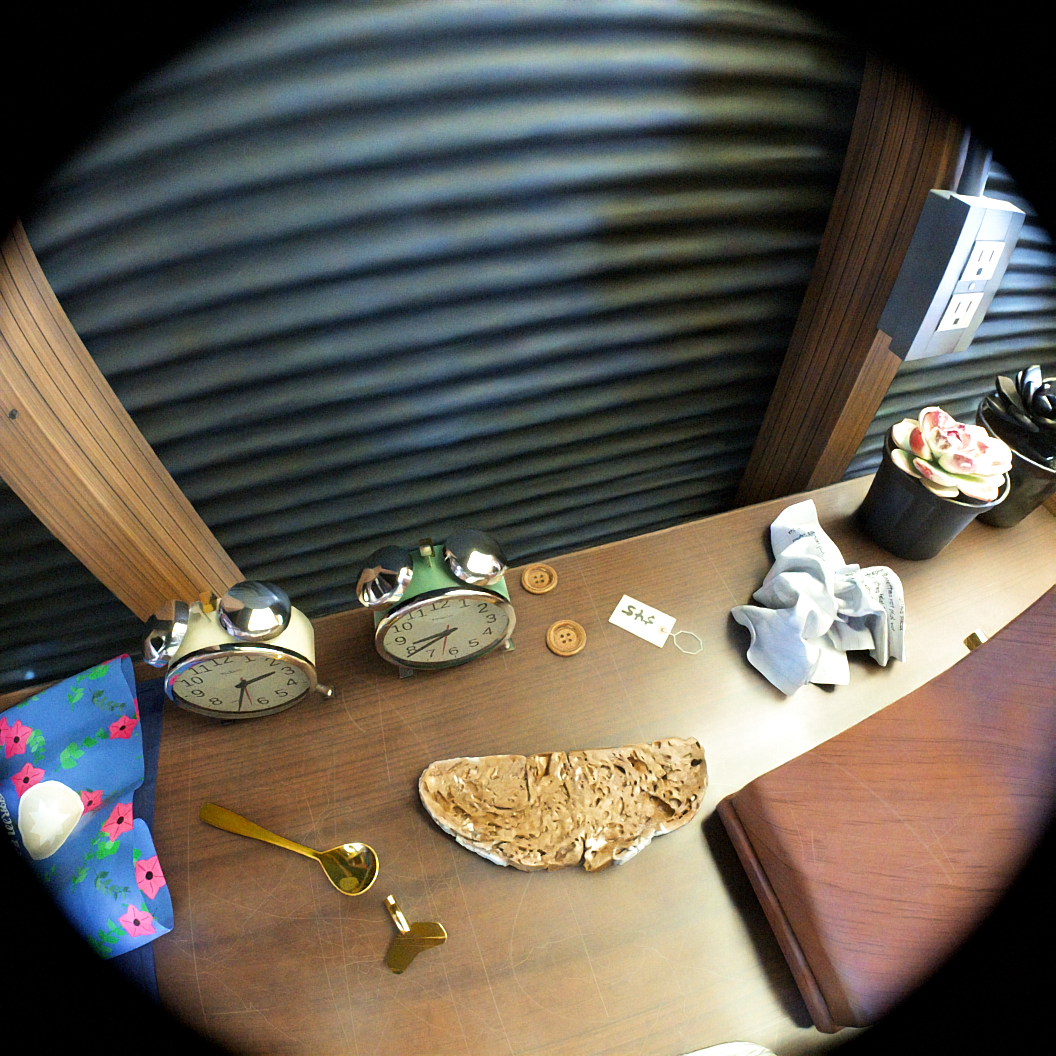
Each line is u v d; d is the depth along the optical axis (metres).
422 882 0.292
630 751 0.323
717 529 0.455
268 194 0.289
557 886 0.288
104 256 0.279
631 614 0.402
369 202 0.305
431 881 0.292
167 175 0.261
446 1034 0.241
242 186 0.278
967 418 0.681
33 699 0.347
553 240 0.360
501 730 0.350
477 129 0.291
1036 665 0.186
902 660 0.350
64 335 0.286
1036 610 0.188
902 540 0.411
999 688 0.200
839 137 0.349
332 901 0.285
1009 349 0.586
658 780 0.311
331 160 0.282
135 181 0.258
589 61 0.277
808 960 0.230
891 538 0.418
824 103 0.326
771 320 0.464
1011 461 0.386
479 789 0.314
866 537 0.441
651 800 0.308
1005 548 0.425
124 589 0.358
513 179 0.319
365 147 0.282
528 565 0.438
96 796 0.313
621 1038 0.237
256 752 0.344
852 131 0.339
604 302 0.403
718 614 0.400
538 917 0.278
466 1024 0.244
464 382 0.428
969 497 0.369
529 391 0.445
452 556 0.303
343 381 0.394
